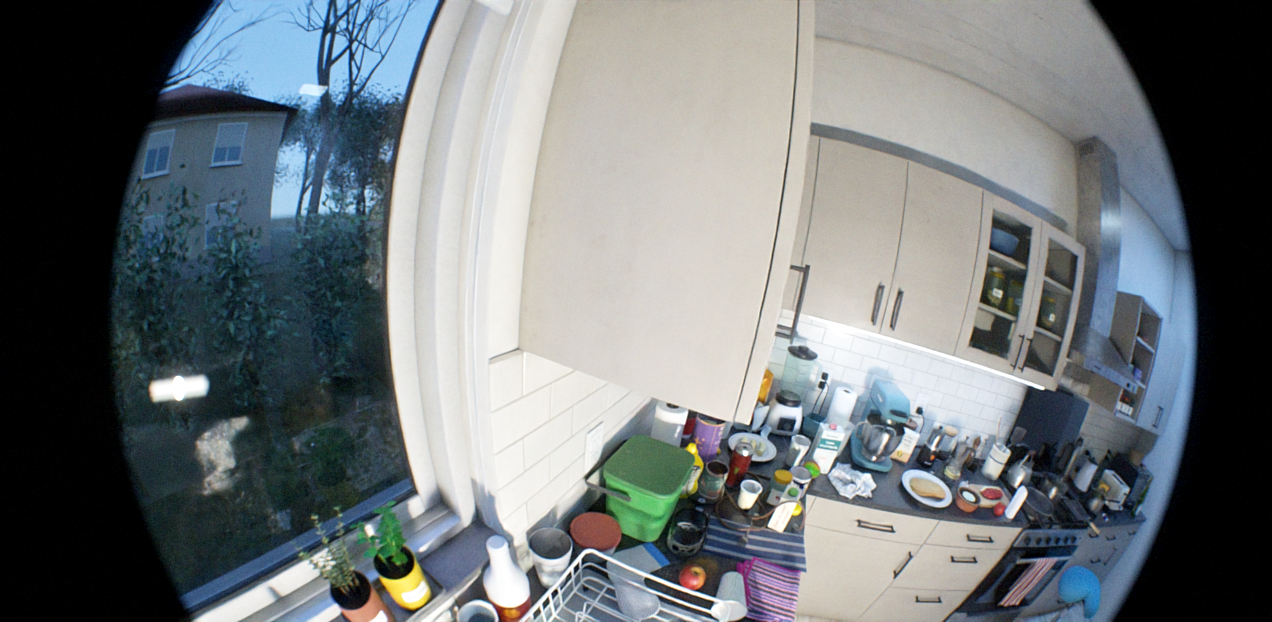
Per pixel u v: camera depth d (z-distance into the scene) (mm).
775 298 343
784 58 279
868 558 1029
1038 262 752
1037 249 744
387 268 382
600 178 391
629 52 342
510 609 428
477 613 414
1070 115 462
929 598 908
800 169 306
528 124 384
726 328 367
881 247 1078
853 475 1140
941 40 749
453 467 487
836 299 1186
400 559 301
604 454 893
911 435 1205
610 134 375
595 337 434
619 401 903
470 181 400
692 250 366
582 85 375
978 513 818
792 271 1235
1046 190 820
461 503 512
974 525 810
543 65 361
